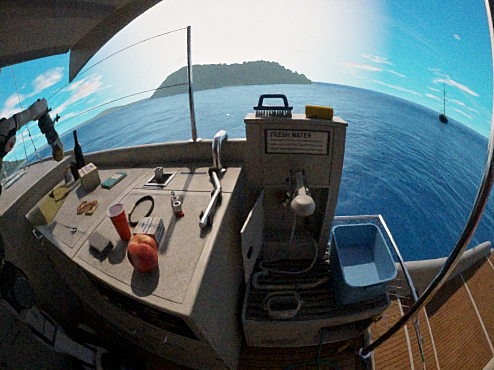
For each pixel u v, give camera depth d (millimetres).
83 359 335
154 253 403
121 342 793
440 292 1253
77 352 338
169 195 735
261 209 860
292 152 786
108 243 449
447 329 684
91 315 890
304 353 858
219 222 593
